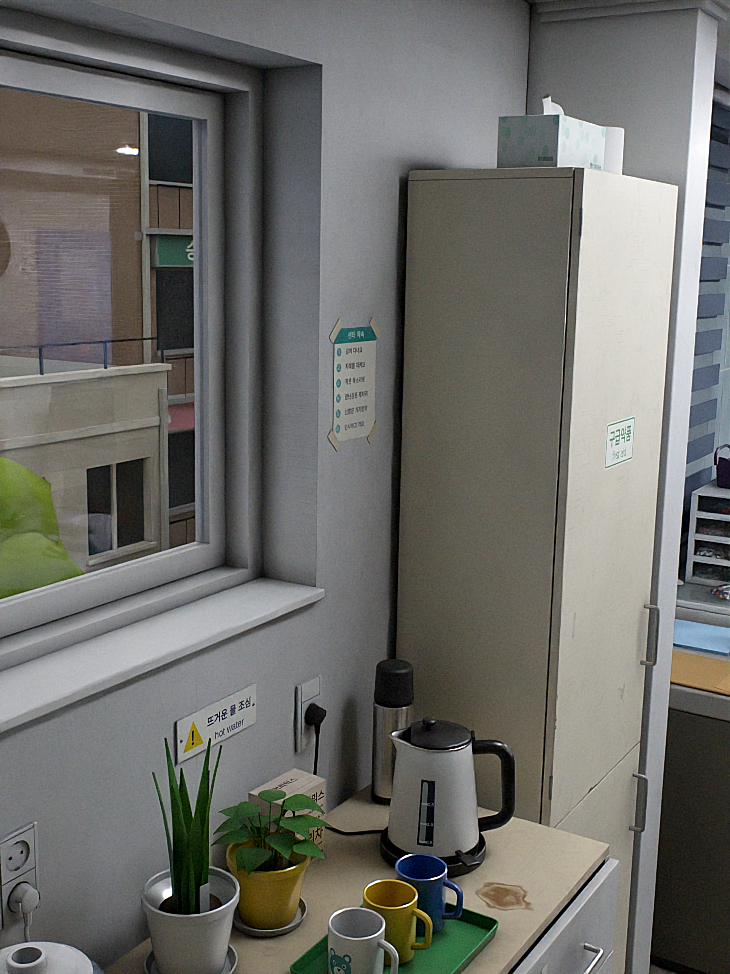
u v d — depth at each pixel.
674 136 2.411
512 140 2.050
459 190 2.091
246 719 1.932
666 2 2.366
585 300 2.036
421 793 1.927
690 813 2.996
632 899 2.721
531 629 2.146
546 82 2.538
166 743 1.625
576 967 1.912
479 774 2.252
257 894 1.741
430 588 2.248
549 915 1.831
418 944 1.683
